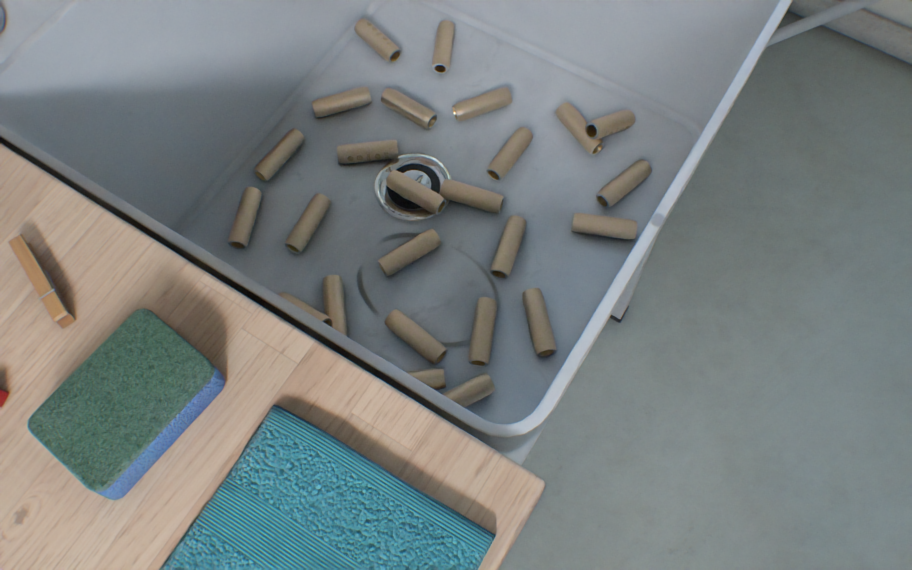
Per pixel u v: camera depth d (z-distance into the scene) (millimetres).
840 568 1283
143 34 746
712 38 859
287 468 463
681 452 1370
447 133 973
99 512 466
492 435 502
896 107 1668
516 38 1028
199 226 926
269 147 971
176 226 921
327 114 978
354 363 506
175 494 470
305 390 495
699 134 961
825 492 1335
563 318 867
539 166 950
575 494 1344
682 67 914
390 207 929
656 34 898
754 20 809
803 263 1517
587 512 1331
